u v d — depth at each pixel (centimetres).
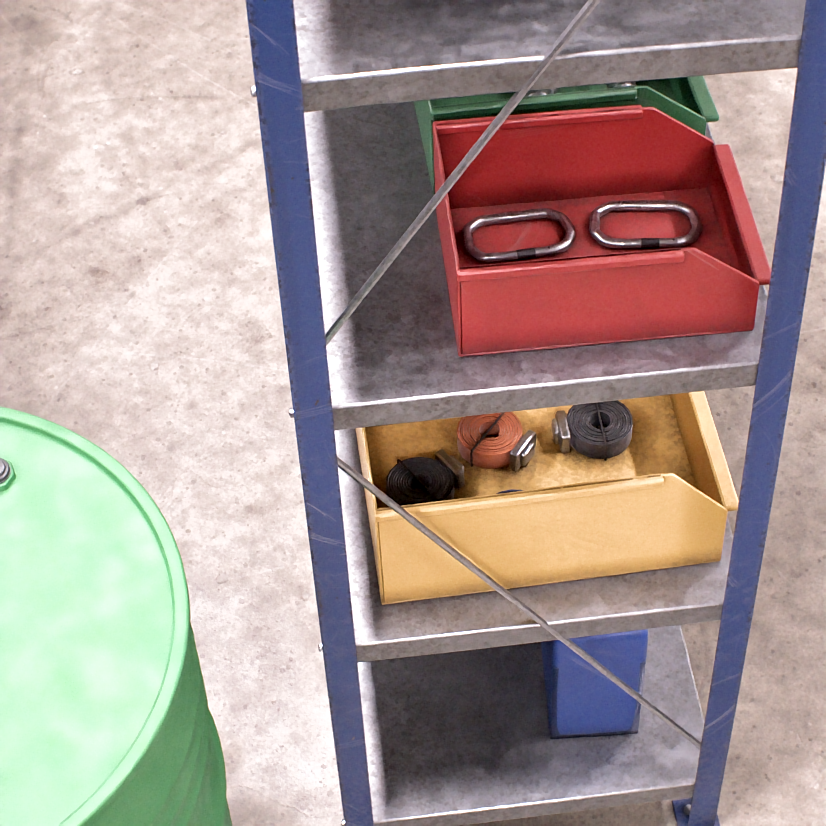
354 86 157.2
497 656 262.2
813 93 162.4
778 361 187.5
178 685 169.0
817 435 302.7
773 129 354.0
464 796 247.4
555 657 238.7
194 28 381.6
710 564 221.3
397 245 171.0
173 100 366.1
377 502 229.0
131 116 363.3
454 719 255.5
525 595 219.4
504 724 254.7
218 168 351.8
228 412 310.7
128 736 166.0
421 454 233.8
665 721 234.6
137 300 329.1
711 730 237.1
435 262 199.0
